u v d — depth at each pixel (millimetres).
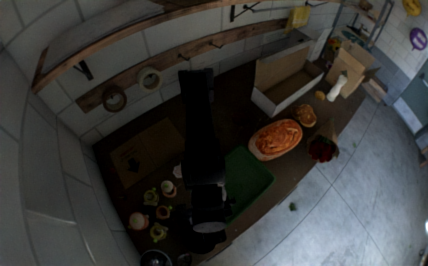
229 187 730
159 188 725
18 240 129
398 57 1648
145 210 674
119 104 700
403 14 1082
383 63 2006
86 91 602
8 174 182
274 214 1487
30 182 252
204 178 281
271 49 1217
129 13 356
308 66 1086
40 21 273
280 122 789
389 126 2041
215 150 292
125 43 575
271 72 900
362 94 1072
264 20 924
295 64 1014
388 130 1997
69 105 582
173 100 972
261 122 903
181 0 391
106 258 382
